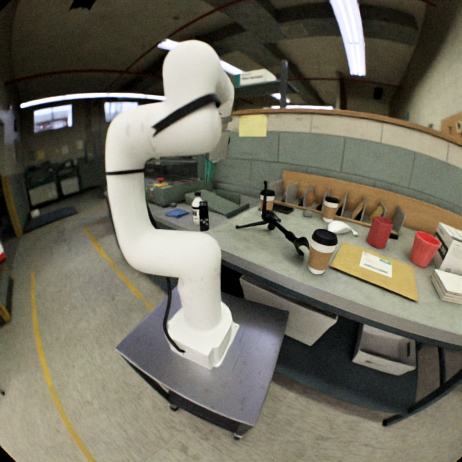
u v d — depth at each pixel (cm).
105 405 52.1
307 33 161.2
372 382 52.1
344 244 55.8
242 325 43.5
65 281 131.6
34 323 79.1
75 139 415.6
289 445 43.9
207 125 19.6
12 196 173.5
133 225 26.1
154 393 67.0
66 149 401.5
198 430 52.1
